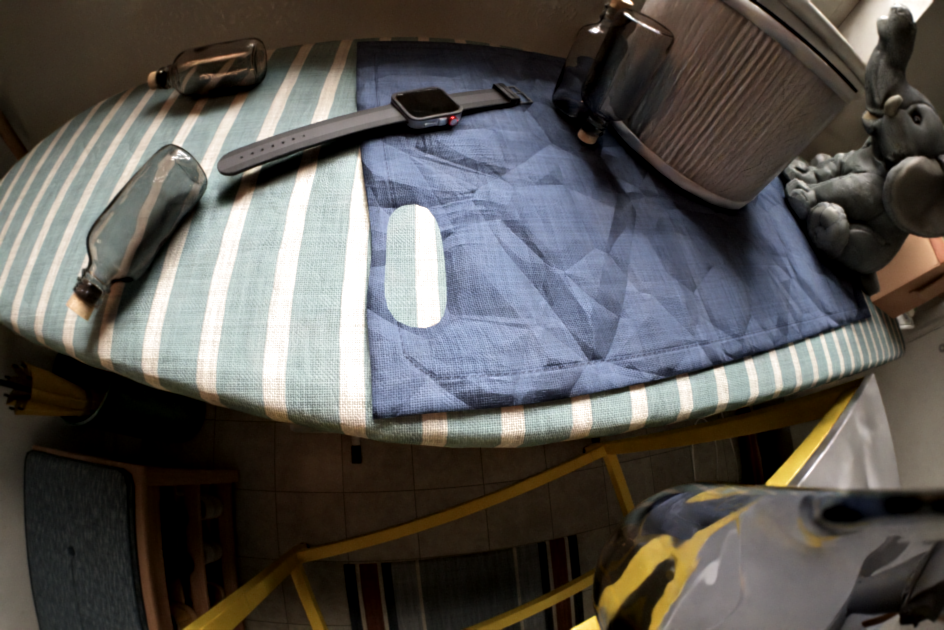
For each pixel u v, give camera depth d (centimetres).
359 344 15.9
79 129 17.0
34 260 12.8
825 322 24.5
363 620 76.2
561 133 24.4
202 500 68.6
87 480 36.1
